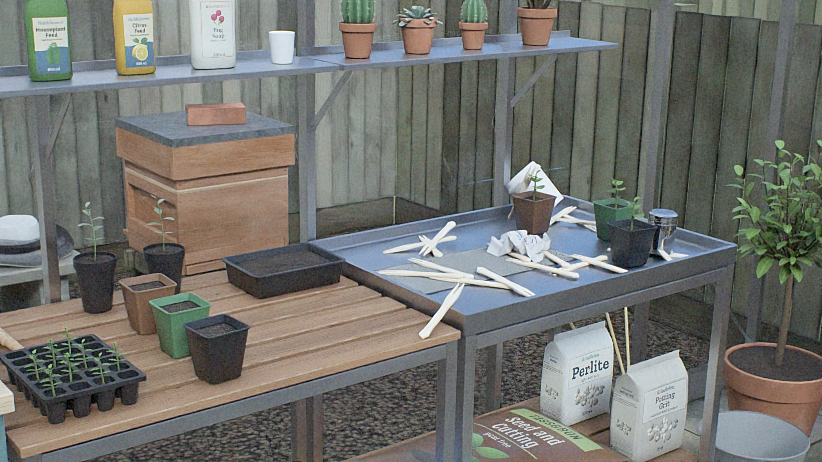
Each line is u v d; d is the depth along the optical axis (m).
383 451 2.735
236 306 2.260
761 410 3.269
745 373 3.264
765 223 3.299
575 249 2.695
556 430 2.820
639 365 2.772
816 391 3.227
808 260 3.155
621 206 2.784
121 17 2.105
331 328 2.150
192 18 2.209
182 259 2.267
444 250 2.667
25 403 1.799
